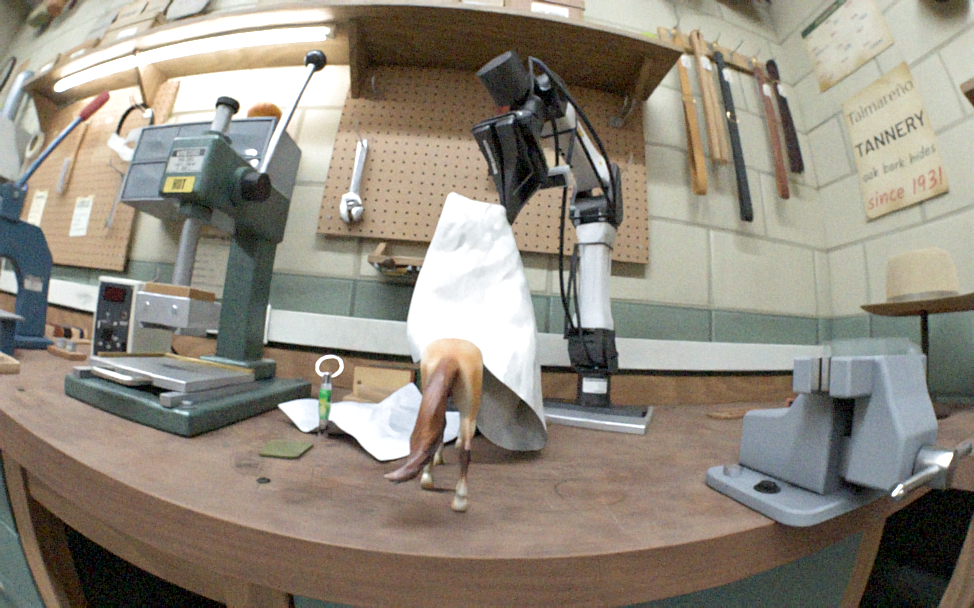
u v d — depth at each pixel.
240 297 0.519
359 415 0.444
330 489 0.248
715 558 0.196
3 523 0.128
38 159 0.362
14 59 0.689
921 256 0.434
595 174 0.592
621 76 0.869
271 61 0.827
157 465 0.203
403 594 0.174
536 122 0.469
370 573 0.174
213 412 0.319
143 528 0.156
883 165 0.726
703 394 0.831
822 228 0.982
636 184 0.886
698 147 0.883
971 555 0.138
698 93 0.992
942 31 0.399
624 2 1.021
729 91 0.939
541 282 0.849
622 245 0.858
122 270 0.731
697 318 0.881
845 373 0.182
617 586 0.187
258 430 0.358
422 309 0.391
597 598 0.185
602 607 0.184
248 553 0.166
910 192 0.639
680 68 0.930
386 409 0.465
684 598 0.222
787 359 0.860
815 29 0.897
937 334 0.555
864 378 0.180
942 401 0.508
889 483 0.147
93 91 0.745
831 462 0.207
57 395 0.243
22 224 0.343
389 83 0.855
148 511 0.159
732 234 0.931
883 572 0.513
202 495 0.186
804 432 0.235
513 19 0.717
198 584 0.194
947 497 0.411
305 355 0.746
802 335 0.916
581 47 0.785
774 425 0.270
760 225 0.946
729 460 0.365
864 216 0.816
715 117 0.911
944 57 0.427
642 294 0.872
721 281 0.904
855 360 0.181
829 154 0.941
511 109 0.481
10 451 0.134
